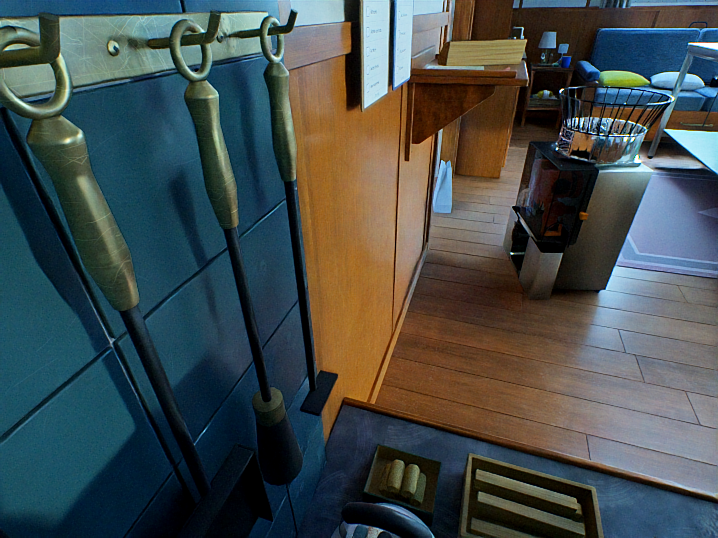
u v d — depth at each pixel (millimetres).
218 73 314
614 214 1545
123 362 273
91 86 223
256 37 342
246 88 352
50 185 205
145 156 259
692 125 3391
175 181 288
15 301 198
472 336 1539
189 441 291
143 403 297
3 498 208
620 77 3536
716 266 1917
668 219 2340
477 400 1289
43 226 205
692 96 3324
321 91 553
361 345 1028
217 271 353
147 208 268
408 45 880
